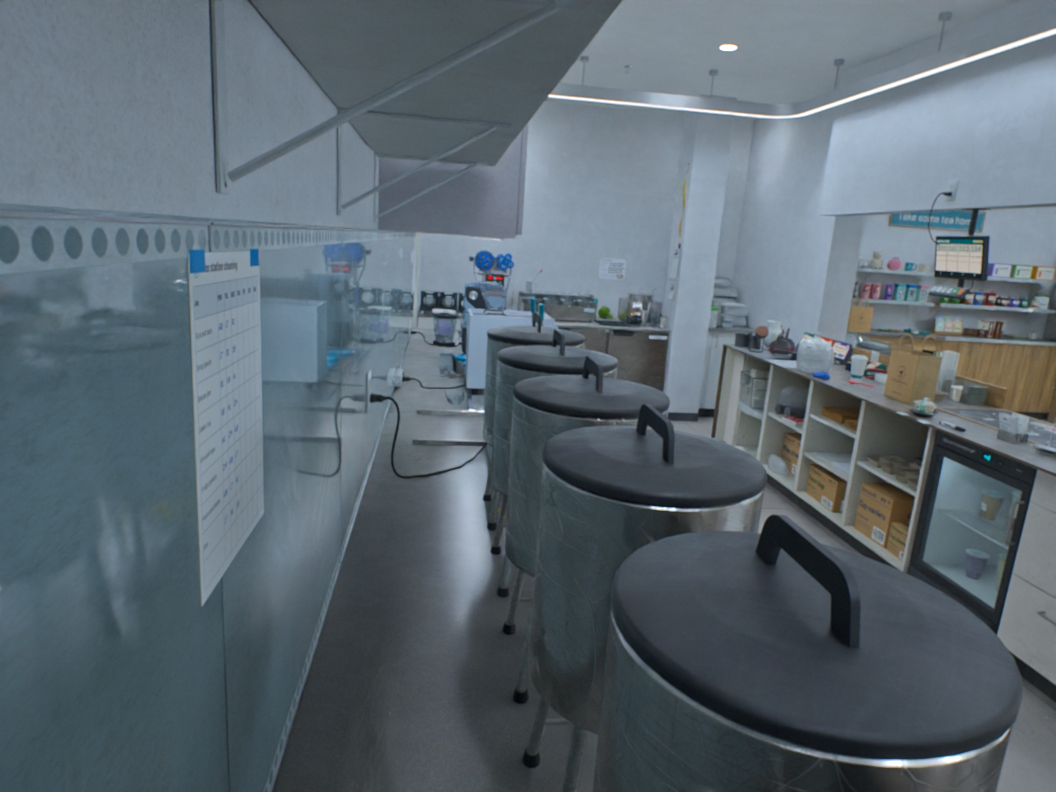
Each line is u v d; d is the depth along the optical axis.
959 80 3.833
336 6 0.691
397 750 0.959
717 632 0.403
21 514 0.323
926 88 4.095
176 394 0.510
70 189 0.375
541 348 1.404
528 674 1.075
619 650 0.433
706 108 5.190
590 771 0.944
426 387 3.202
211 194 0.604
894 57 4.399
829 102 4.723
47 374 0.340
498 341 1.633
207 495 0.587
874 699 0.355
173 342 0.501
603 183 6.938
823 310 5.399
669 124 6.886
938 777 0.342
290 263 0.881
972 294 7.475
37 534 0.337
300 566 1.025
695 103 5.172
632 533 0.662
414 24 0.733
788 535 0.463
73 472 0.368
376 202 2.104
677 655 0.388
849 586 0.395
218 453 0.612
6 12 0.316
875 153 4.557
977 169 3.680
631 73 5.407
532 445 1.013
